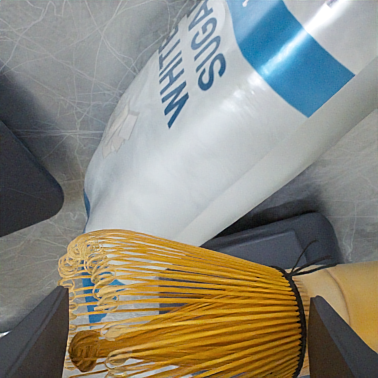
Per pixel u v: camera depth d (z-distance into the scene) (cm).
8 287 47.0
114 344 15.8
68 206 41.1
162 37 32.5
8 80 33.9
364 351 12.9
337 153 38.9
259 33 23.3
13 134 33.9
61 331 15.1
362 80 23.3
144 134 27.5
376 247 45.7
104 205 29.3
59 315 14.7
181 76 26.7
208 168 26.0
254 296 15.6
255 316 15.3
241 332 16.2
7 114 35.6
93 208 31.1
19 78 33.9
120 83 34.4
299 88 23.4
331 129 25.1
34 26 31.7
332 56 22.5
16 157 34.5
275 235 36.5
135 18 31.7
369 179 40.6
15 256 44.5
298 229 40.4
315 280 17.3
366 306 17.2
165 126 26.4
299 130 24.7
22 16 31.3
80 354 15.4
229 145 25.2
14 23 31.5
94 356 15.4
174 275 14.6
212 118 25.0
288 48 22.8
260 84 23.7
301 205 42.1
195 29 27.5
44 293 47.8
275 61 23.2
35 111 35.5
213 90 24.6
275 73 23.3
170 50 28.8
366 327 17.1
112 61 33.4
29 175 35.5
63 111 35.6
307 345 16.3
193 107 25.3
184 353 16.1
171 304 40.0
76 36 32.2
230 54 24.2
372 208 42.6
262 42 23.2
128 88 31.6
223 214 27.8
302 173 40.0
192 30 27.6
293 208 42.3
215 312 14.6
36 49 32.7
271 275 16.7
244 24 24.2
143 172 27.3
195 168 26.1
